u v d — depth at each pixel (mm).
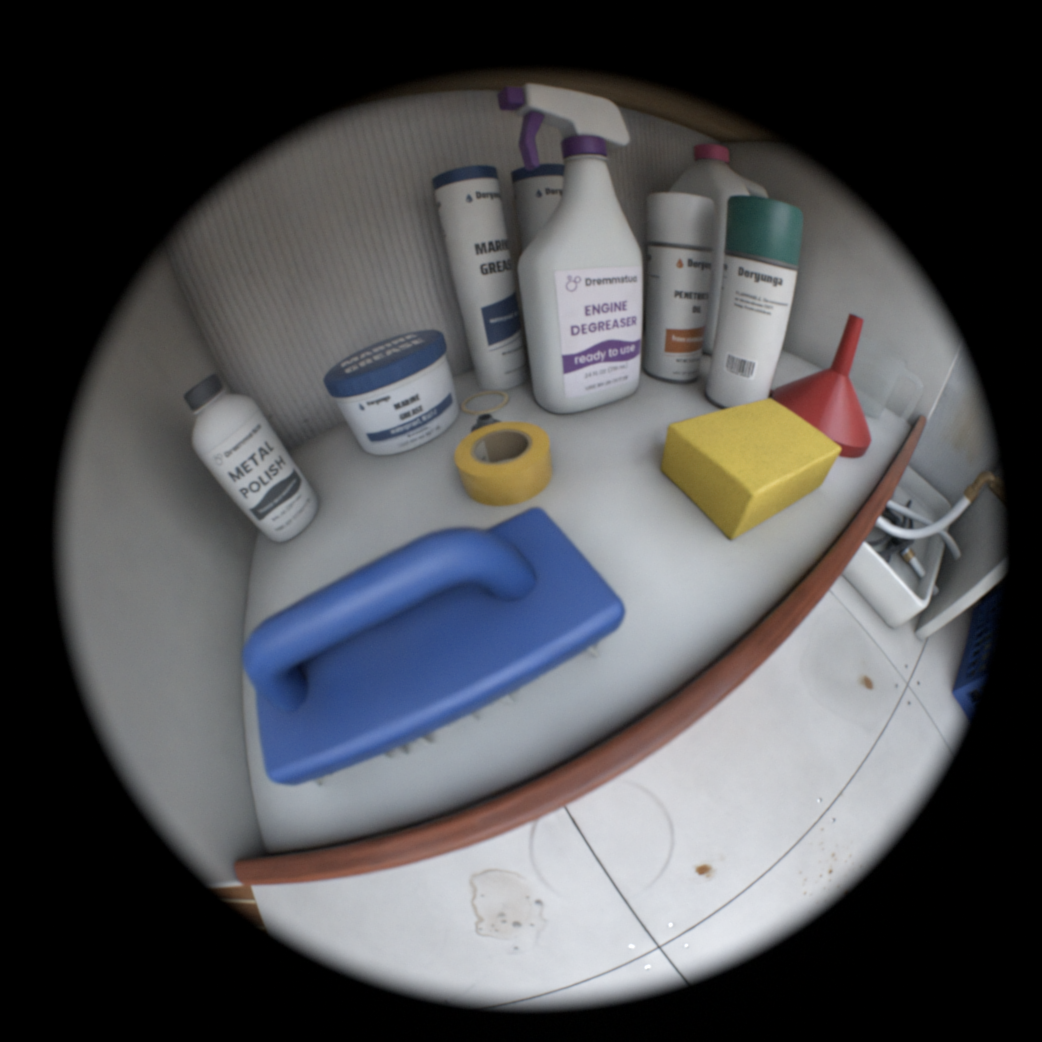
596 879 273
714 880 237
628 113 173
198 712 100
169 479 135
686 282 221
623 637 148
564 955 195
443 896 266
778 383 305
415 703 97
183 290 146
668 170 252
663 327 266
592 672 139
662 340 278
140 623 85
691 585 159
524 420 283
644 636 146
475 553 93
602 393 269
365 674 104
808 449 161
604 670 139
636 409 277
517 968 183
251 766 112
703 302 236
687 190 216
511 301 268
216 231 127
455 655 107
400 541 206
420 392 242
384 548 203
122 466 91
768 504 160
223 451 150
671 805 327
